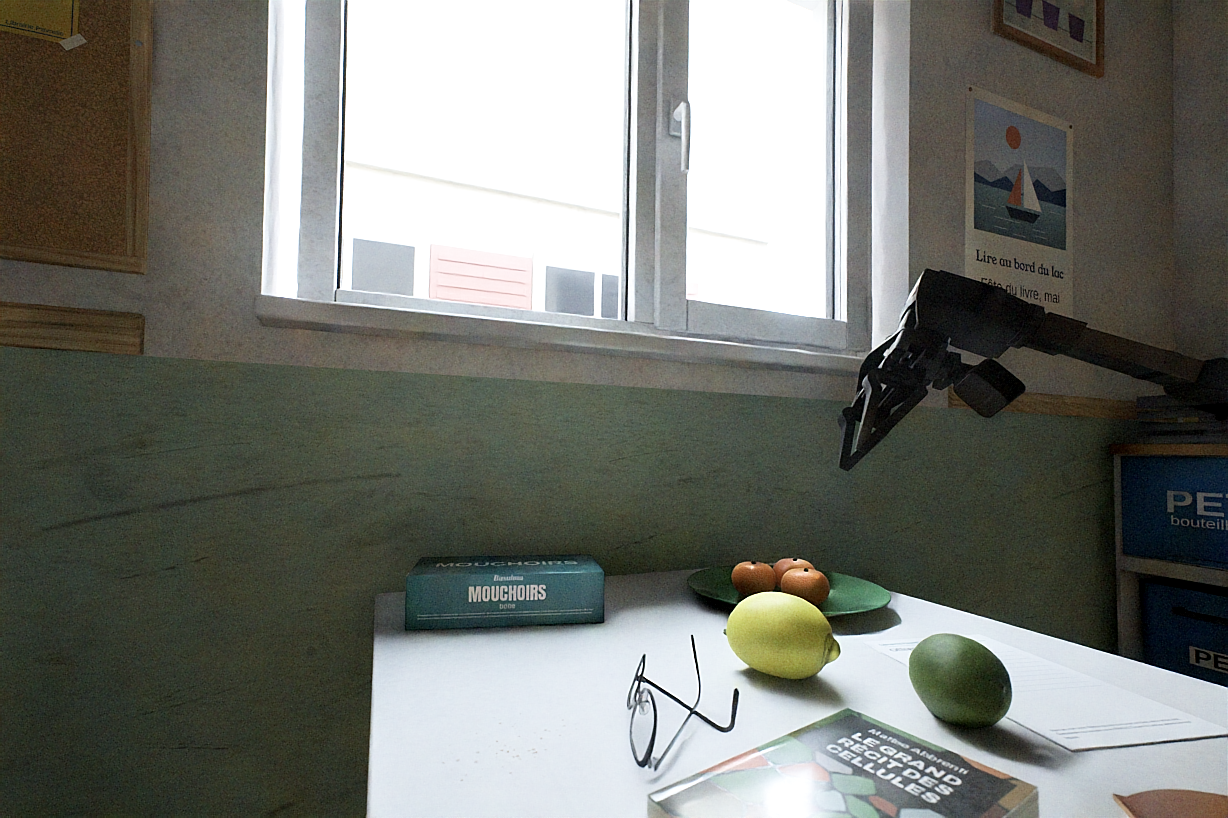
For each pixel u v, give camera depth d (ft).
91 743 2.153
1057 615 4.489
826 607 2.265
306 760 2.426
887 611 2.307
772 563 3.288
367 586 2.534
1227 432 4.768
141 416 2.227
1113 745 1.263
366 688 2.523
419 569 2.077
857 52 3.972
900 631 2.047
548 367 2.889
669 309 3.334
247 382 2.368
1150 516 4.392
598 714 1.365
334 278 2.703
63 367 2.141
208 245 2.326
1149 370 1.744
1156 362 1.721
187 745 2.266
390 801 1.018
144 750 2.214
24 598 2.087
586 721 1.328
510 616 2.032
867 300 3.944
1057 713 1.408
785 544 3.455
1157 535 4.353
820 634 1.527
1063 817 1.016
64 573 2.130
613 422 3.023
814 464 3.557
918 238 3.974
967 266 4.160
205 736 2.289
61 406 2.136
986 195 4.259
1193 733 1.331
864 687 1.548
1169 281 5.234
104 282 2.194
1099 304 4.808
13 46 2.083
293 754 2.408
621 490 3.033
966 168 4.177
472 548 2.719
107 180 2.179
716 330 3.460
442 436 2.676
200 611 2.289
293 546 2.422
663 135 3.344
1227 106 4.974
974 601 4.117
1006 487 4.286
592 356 2.985
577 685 1.532
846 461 1.899
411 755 1.169
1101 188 4.848
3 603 2.065
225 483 2.331
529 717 1.343
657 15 3.428
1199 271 5.106
